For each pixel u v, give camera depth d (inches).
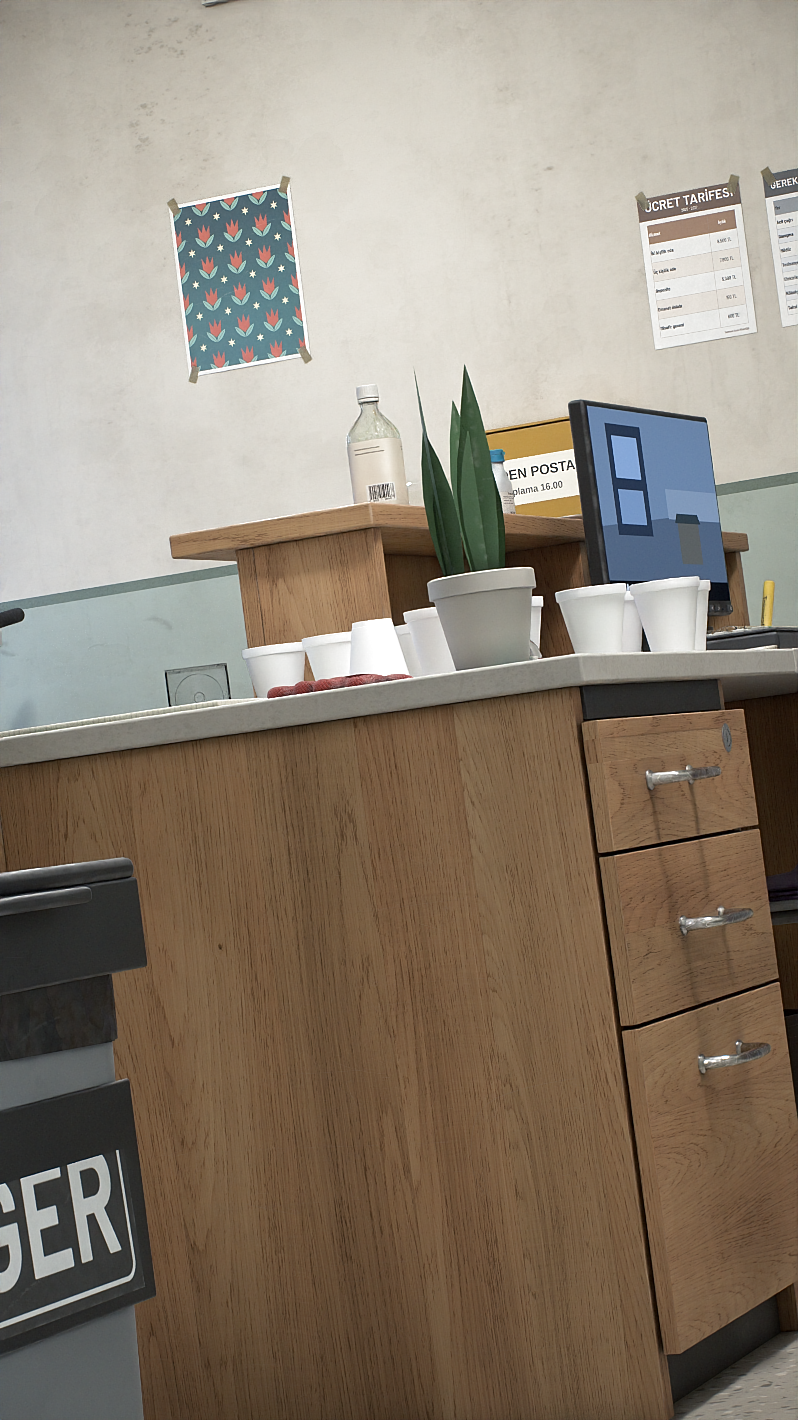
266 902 134.88
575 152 262.43
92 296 279.51
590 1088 129.62
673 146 259.27
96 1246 67.29
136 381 278.08
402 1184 132.83
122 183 278.14
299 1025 134.43
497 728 130.77
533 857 130.31
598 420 180.12
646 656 135.45
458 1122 131.82
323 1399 134.43
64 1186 66.57
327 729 133.63
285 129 272.18
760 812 197.99
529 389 264.43
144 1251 69.07
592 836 129.56
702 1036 135.70
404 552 181.20
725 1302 134.06
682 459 191.14
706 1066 134.84
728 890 141.19
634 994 129.03
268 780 134.71
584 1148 129.78
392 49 268.31
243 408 274.29
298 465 272.47
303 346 271.96
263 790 134.80
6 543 283.31
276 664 160.49
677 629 148.71
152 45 276.73
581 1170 129.85
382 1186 133.18
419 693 131.17
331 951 133.80
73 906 67.64
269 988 134.92
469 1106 131.62
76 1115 67.35
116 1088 68.90
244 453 274.35
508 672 129.68
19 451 282.60
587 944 129.52
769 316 256.58
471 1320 131.81
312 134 271.25
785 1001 197.67
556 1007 130.09
